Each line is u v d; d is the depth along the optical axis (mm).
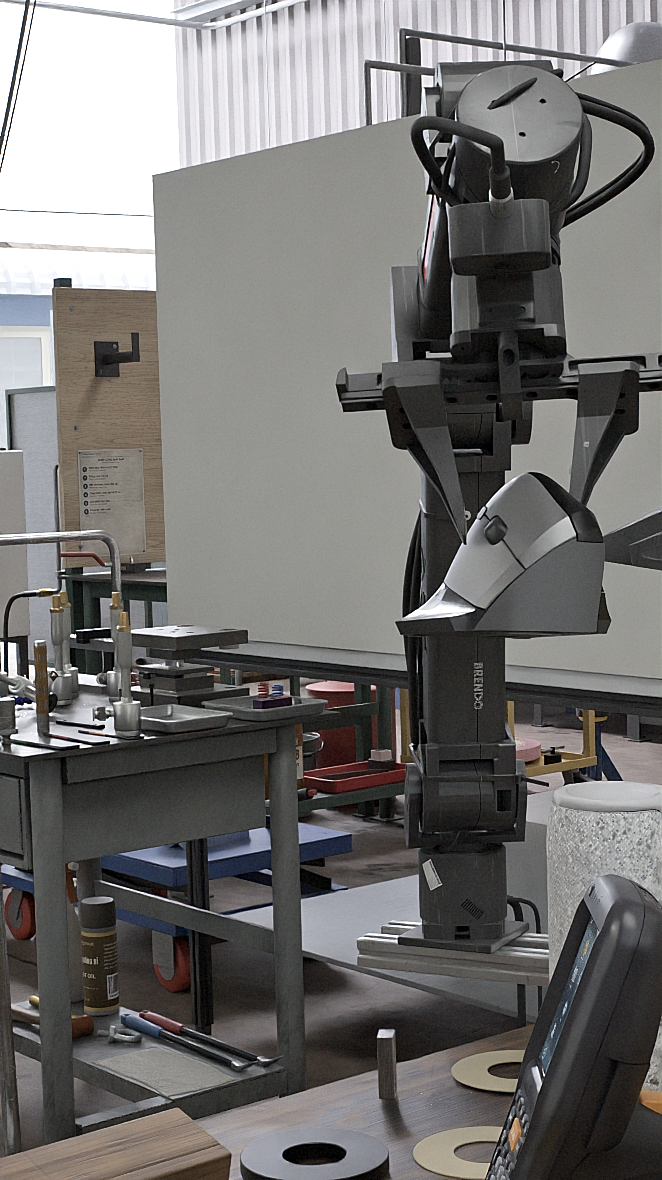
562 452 3066
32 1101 3616
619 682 3014
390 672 3447
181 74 11141
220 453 3770
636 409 971
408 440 998
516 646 3175
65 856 3022
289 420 3596
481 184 957
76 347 5539
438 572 1273
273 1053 3860
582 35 8761
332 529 3521
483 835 1340
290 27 10361
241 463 3719
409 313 1267
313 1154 1001
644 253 2909
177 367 3862
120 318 5628
